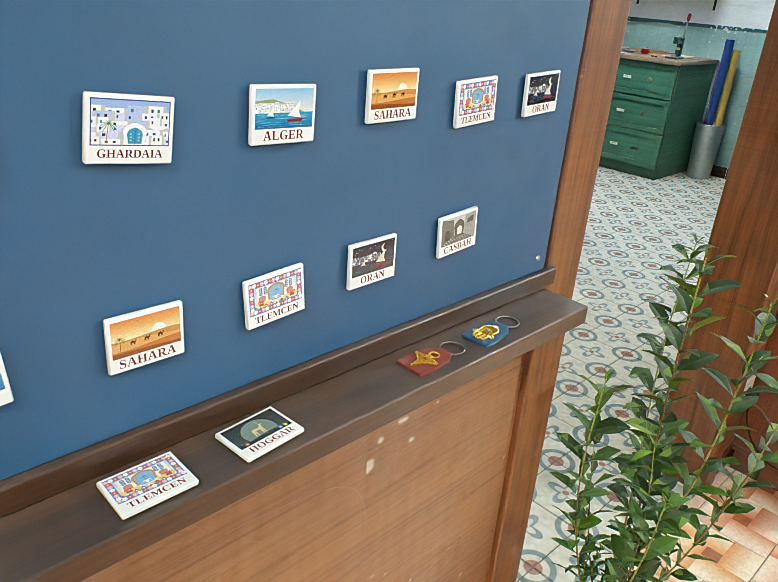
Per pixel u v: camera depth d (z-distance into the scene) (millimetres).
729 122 5342
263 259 570
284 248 582
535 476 1115
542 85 745
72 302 468
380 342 703
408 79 604
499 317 813
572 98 807
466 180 722
